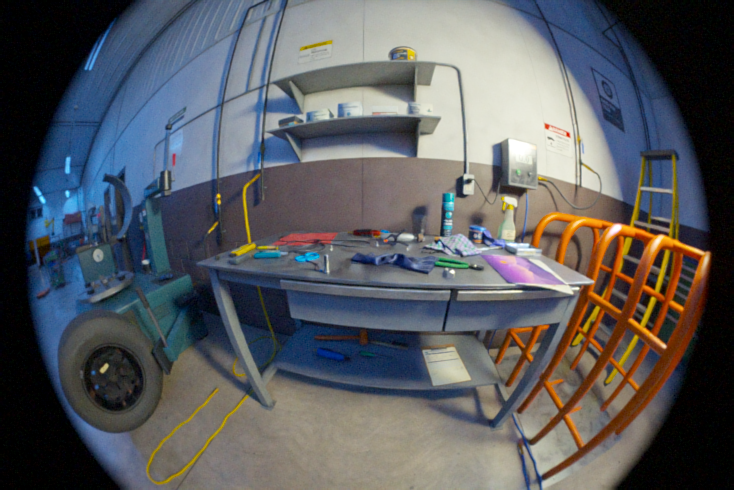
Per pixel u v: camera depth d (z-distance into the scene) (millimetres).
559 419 375
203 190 1265
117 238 1189
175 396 640
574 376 722
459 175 995
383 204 1105
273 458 518
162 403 542
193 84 1002
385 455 597
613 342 268
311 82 841
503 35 621
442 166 997
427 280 458
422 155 999
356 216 1146
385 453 608
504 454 465
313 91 948
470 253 656
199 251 1431
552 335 468
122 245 1967
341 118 792
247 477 379
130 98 1090
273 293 1392
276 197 1187
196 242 1412
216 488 257
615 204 760
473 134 914
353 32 801
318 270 517
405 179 1050
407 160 1019
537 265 530
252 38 846
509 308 451
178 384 735
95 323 275
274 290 1377
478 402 827
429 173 1020
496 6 509
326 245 809
